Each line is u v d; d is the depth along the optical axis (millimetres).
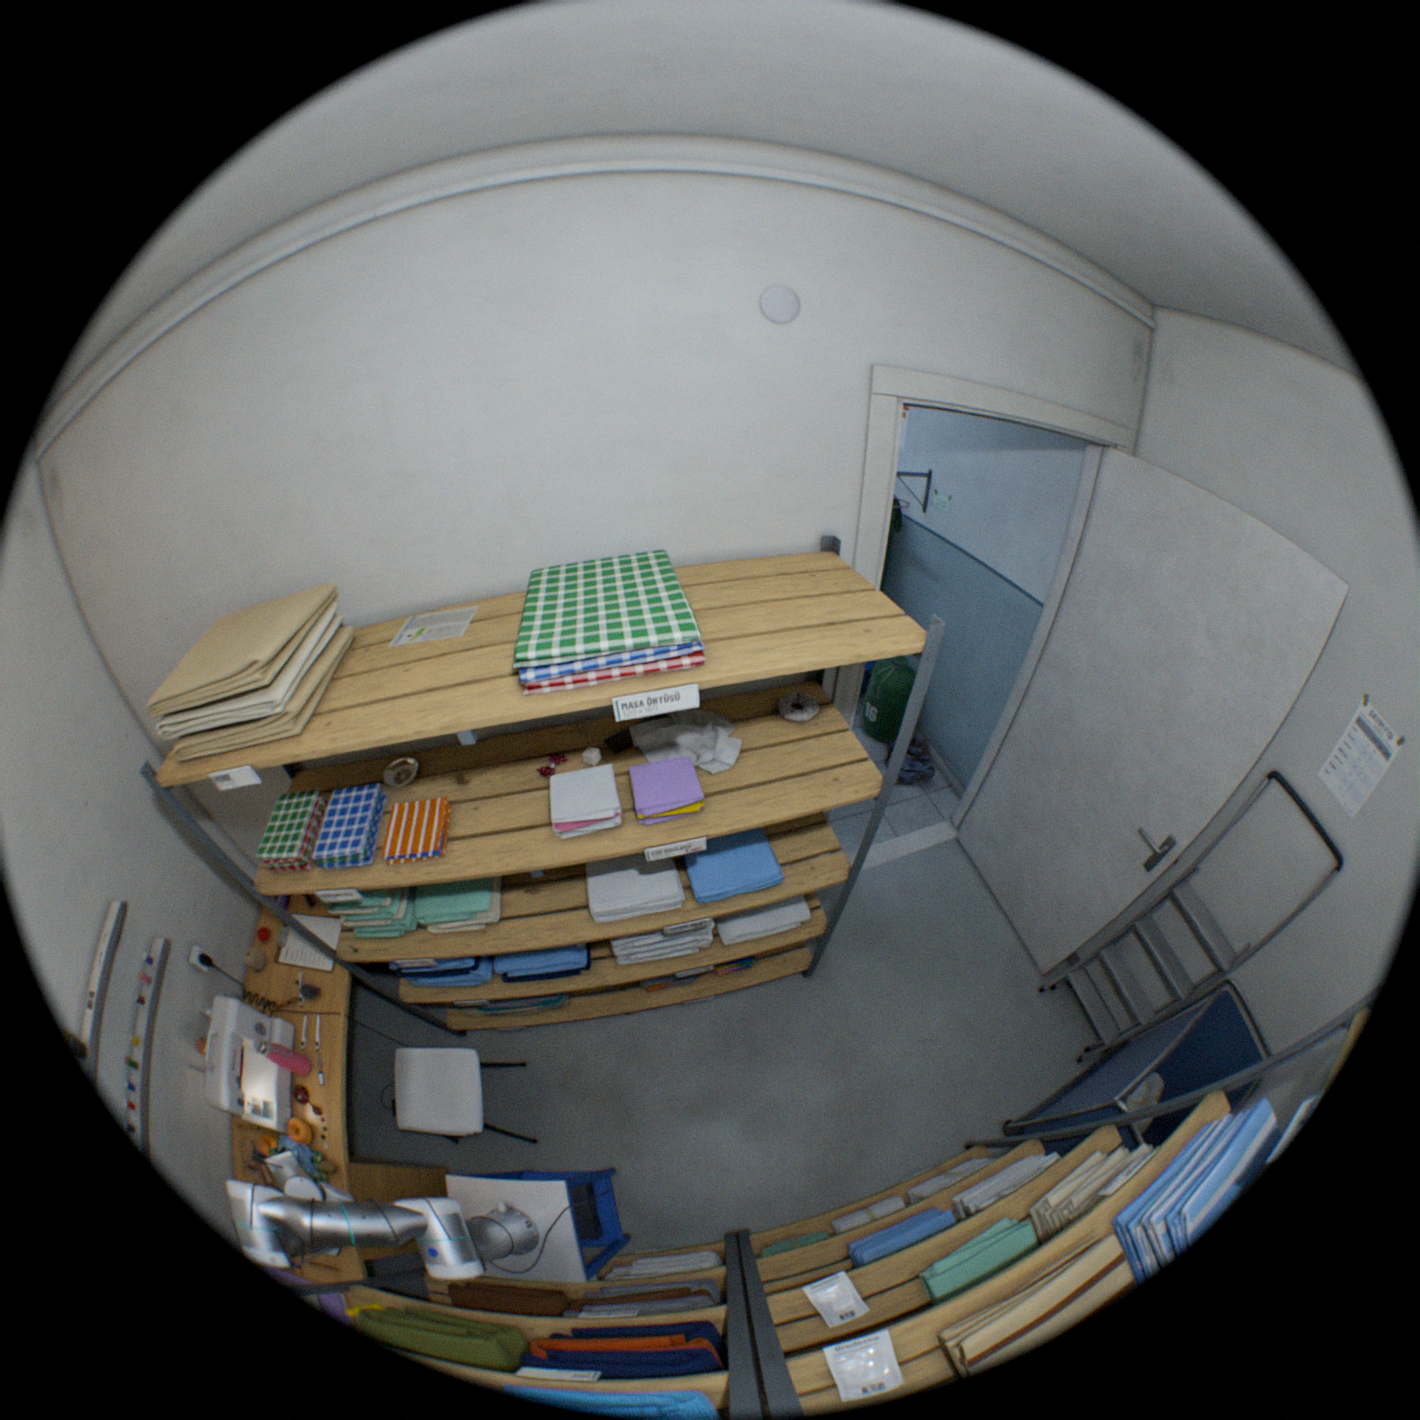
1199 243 263
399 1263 644
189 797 1003
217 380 470
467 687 729
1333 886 483
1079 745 1515
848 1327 333
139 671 725
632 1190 1151
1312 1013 398
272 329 470
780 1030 1702
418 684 740
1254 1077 266
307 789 1047
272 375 533
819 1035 1671
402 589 924
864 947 1980
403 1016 1633
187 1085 476
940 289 751
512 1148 1240
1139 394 975
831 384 879
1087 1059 1326
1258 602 707
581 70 215
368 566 865
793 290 730
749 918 1565
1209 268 324
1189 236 266
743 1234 955
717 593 950
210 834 1075
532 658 675
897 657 2812
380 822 981
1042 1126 965
